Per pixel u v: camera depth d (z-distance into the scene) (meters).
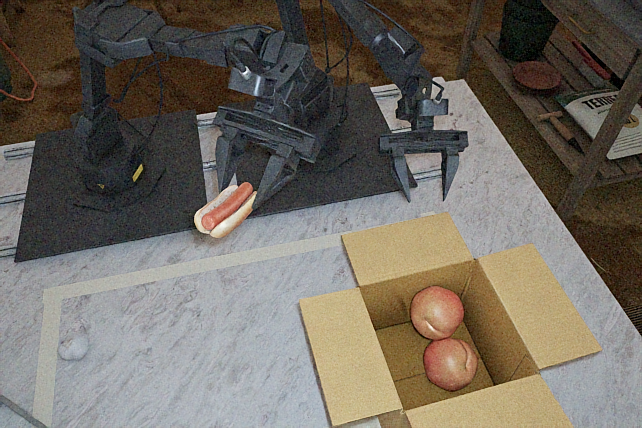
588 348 0.707
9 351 0.906
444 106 0.788
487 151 1.214
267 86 0.617
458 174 1.167
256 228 1.075
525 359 0.725
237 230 1.073
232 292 0.977
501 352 0.800
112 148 1.079
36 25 3.103
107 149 1.065
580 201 2.155
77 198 1.088
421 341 0.901
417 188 1.141
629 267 1.942
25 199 1.100
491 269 0.797
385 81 2.701
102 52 0.791
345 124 1.229
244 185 0.696
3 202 1.118
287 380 0.866
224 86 2.692
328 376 0.687
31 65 2.837
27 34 3.040
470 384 0.851
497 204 1.109
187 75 2.758
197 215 0.608
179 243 1.053
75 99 2.639
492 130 1.261
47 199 1.100
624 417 0.820
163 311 0.953
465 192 1.132
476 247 1.037
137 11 0.814
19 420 0.830
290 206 1.078
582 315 0.937
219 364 0.886
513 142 2.390
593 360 0.882
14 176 1.182
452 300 0.806
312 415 0.829
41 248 1.017
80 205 1.079
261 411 0.834
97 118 0.989
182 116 1.269
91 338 0.920
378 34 0.885
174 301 0.966
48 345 0.912
